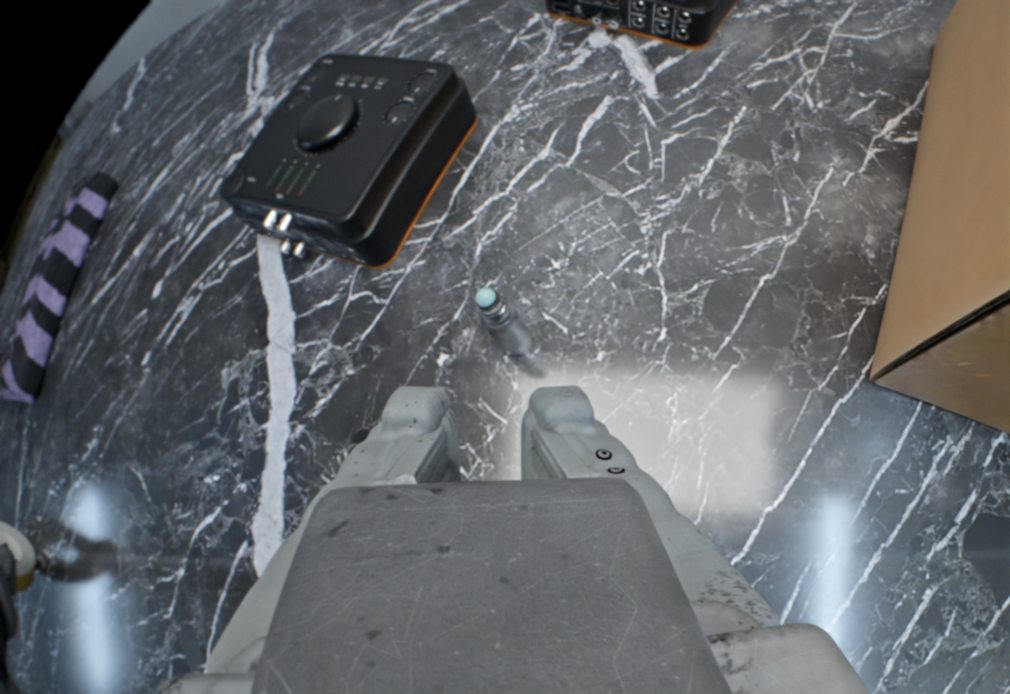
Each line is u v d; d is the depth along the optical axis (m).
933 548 0.372
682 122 0.345
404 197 0.288
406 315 0.317
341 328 0.309
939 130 0.317
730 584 0.100
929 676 0.372
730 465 0.350
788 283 0.356
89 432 0.263
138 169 0.257
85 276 0.250
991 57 0.246
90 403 0.262
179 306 0.282
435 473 0.123
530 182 0.329
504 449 0.328
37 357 0.218
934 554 0.372
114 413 0.270
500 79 0.323
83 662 0.258
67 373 0.252
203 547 0.290
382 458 0.113
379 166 0.254
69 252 0.221
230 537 0.295
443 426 0.129
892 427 0.367
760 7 0.355
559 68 0.330
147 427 0.279
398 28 0.306
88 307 0.255
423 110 0.260
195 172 0.276
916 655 0.370
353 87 0.250
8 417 0.220
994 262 0.217
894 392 0.368
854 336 0.363
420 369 0.319
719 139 0.349
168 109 0.258
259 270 0.296
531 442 0.141
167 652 0.282
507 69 0.324
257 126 0.287
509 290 0.328
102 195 0.232
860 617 0.363
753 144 0.353
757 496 0.352
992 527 0.380
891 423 0.367
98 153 0.230
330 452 0.309
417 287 0.317
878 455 0.365
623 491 0.052
